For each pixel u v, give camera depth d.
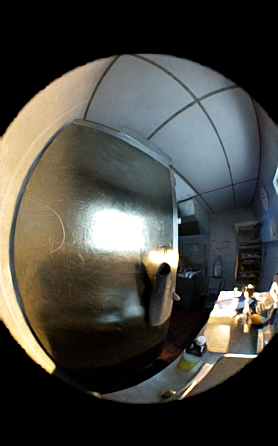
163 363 0.252
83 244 0.251
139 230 0.384
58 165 0.199
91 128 0.266
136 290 0.341
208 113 0.234
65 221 0.222
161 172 0.530
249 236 1.161
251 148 0.257
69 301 0.186
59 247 0.203
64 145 0.200
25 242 0.125
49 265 0.173
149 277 0.388
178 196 1.538
